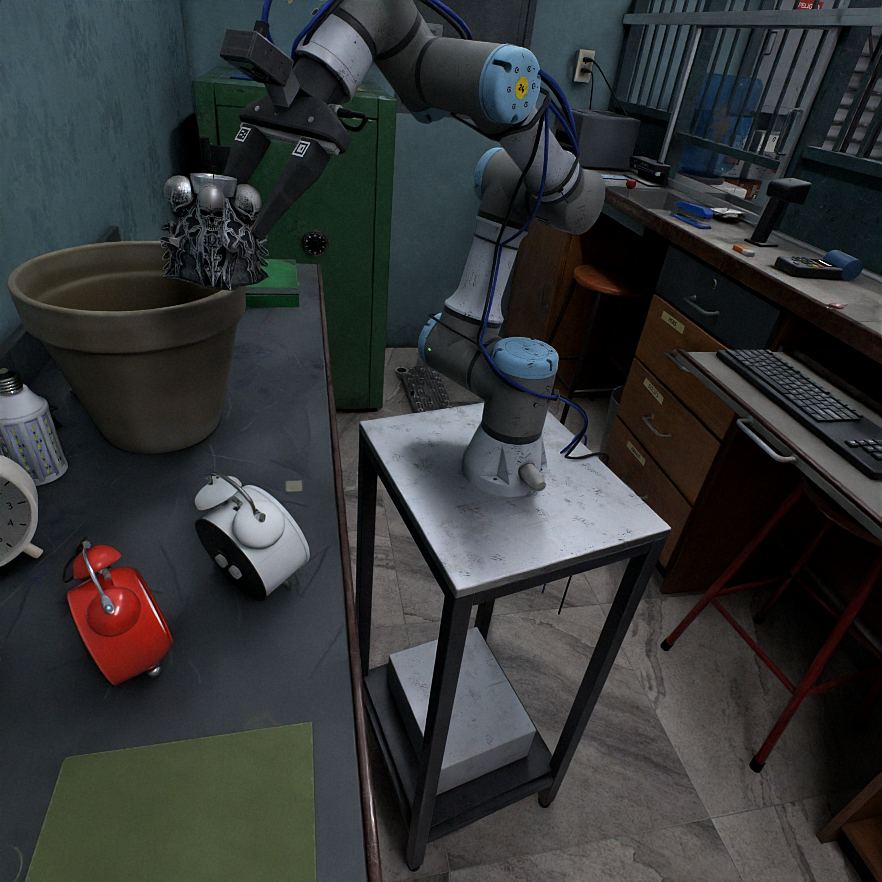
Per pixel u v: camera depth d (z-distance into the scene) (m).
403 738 1.234
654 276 2.551
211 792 0.429
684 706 1.527
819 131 1.603
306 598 0.584
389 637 1.612
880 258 1.443
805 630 1.779
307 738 0.468
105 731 0.459
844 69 1.522
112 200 1.297
